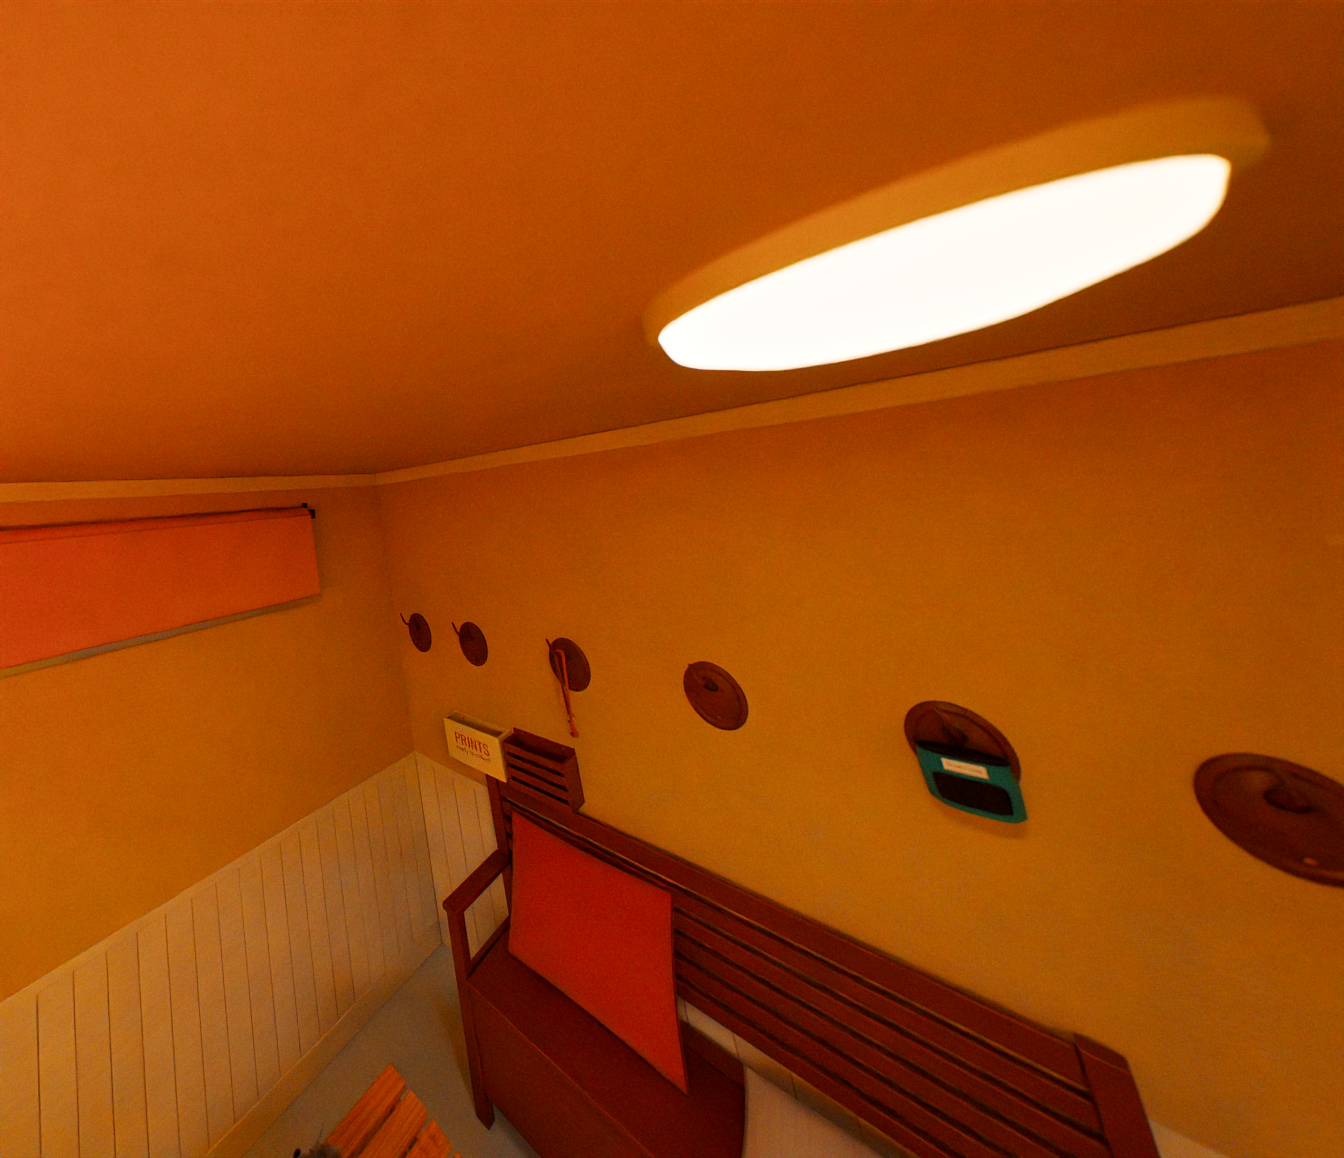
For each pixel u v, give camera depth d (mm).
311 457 1387
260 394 633
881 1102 956
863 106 221
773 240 331
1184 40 200
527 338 505
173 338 418
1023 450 835
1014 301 299
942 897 913
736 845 1169
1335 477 640
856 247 303
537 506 1591
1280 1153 673
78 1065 1174
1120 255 271
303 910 1615
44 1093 1126
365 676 1992
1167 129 236
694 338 408
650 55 184
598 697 1436
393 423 946
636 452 1342
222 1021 1393
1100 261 273
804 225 317
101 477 1404
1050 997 820
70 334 390
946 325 329
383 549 2210
